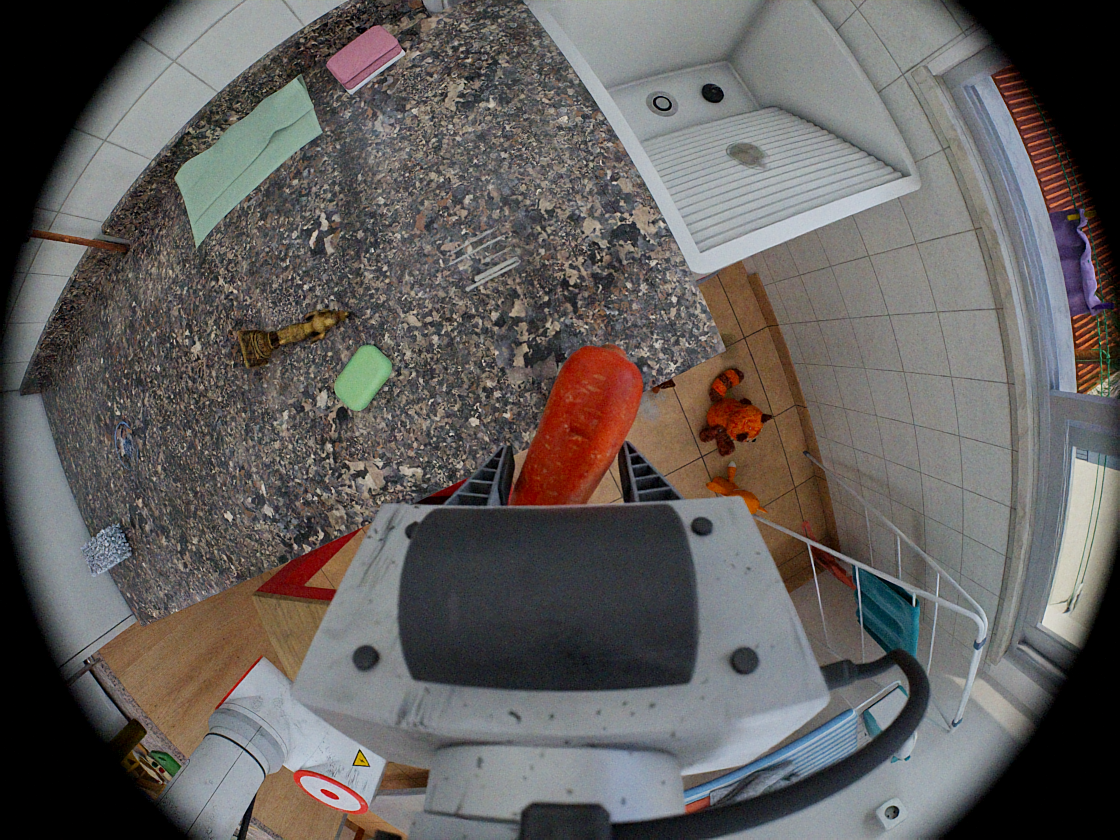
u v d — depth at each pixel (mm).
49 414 388
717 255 454
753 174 526
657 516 79
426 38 340
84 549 407
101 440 404
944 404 626
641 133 696
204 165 347
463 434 420
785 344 1241
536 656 62
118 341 380
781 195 484
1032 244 327
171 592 452
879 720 524
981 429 532
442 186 377
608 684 62
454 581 67
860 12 325
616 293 401
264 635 1247
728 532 97
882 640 742
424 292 395
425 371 408
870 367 852
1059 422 347
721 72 668
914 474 801
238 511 429
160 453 412
